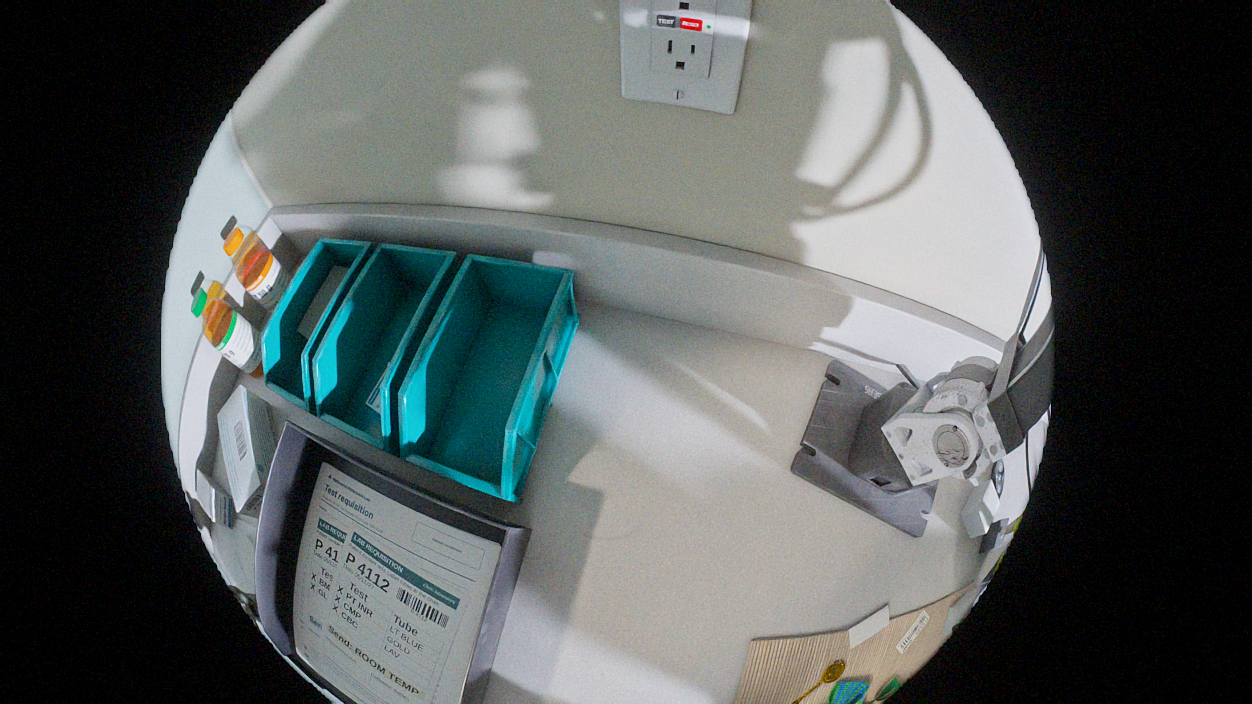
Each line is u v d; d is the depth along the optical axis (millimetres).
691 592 265
